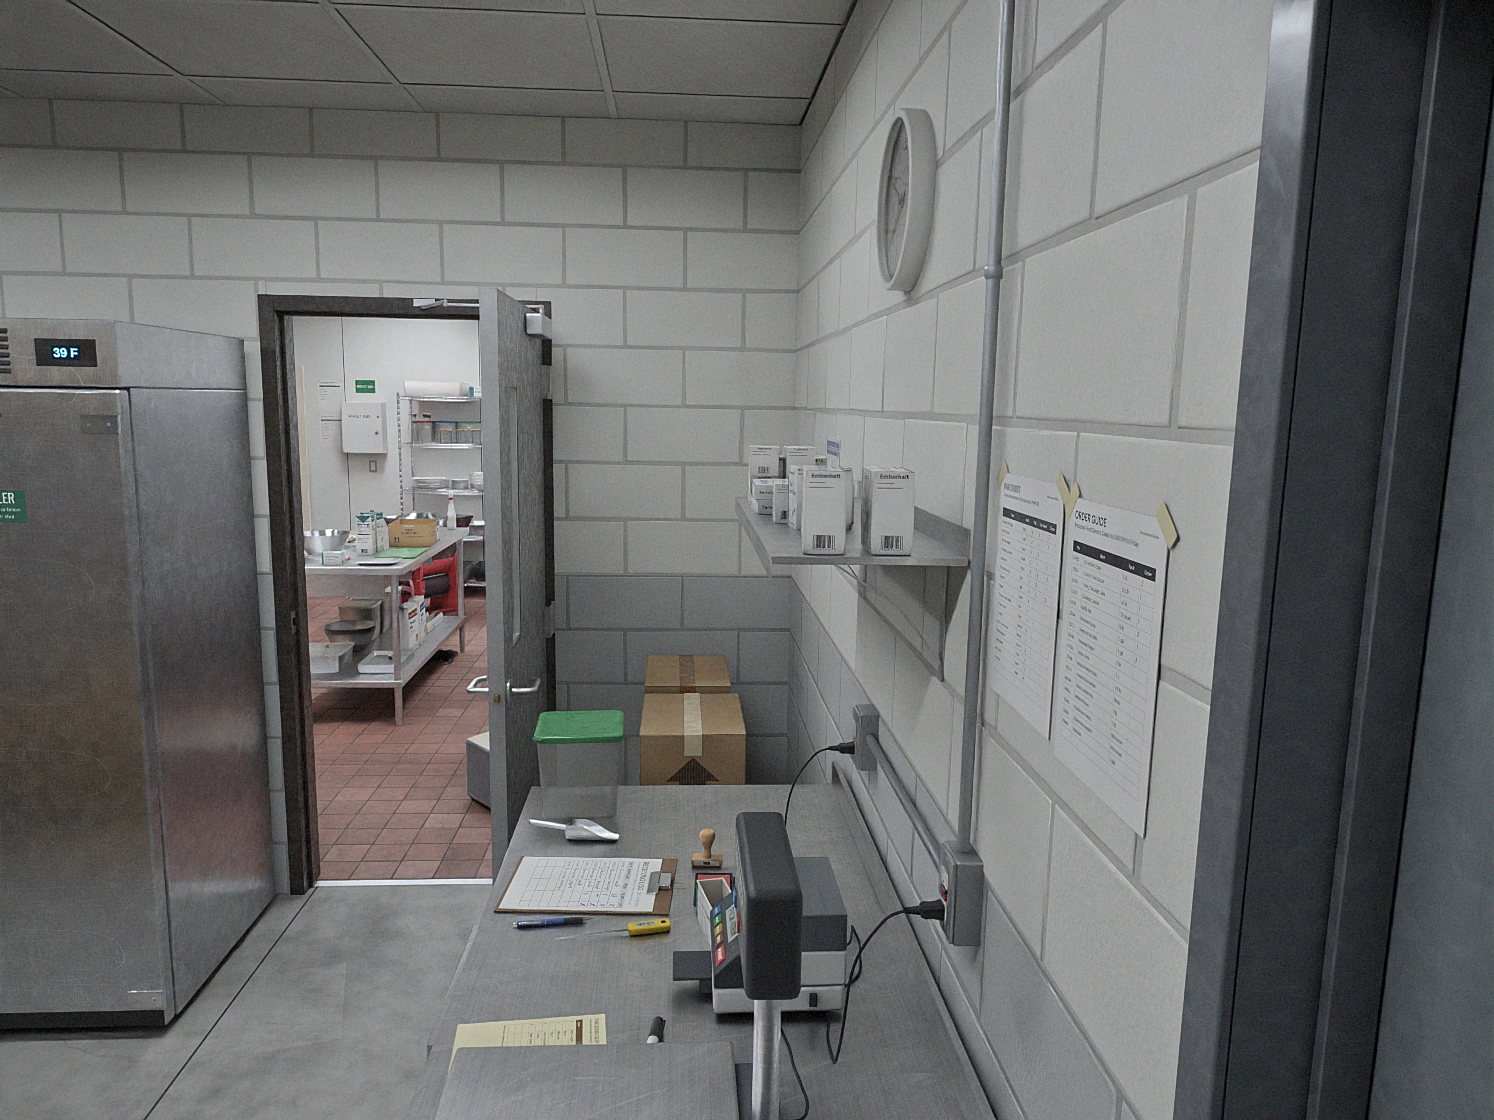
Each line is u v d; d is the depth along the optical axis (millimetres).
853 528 1754
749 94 3144
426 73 2997
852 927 1800
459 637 7395
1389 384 692
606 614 3696
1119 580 947
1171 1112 846
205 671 3138
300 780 3730
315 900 3742
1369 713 718
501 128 3418
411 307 3481
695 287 3540
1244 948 754
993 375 1296
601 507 3636
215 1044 2905
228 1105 2657
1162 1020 862
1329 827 743
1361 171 671
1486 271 663
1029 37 1211
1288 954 757
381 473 9587
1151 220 896
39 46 2817
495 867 2843
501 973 1662
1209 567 794
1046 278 1150
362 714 5936
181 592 2983
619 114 3392
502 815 2821
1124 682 935
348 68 2960
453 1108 1235
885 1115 1346
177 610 2960
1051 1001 1117
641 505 3644
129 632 2739
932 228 1666
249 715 3464
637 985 1635
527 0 2431
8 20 2623
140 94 3256
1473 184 665
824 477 1425
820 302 2978
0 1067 2791
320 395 9442
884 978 1667
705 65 2880
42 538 2687
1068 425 1085
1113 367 970
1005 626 1274
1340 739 732
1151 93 894
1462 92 655
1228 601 750
